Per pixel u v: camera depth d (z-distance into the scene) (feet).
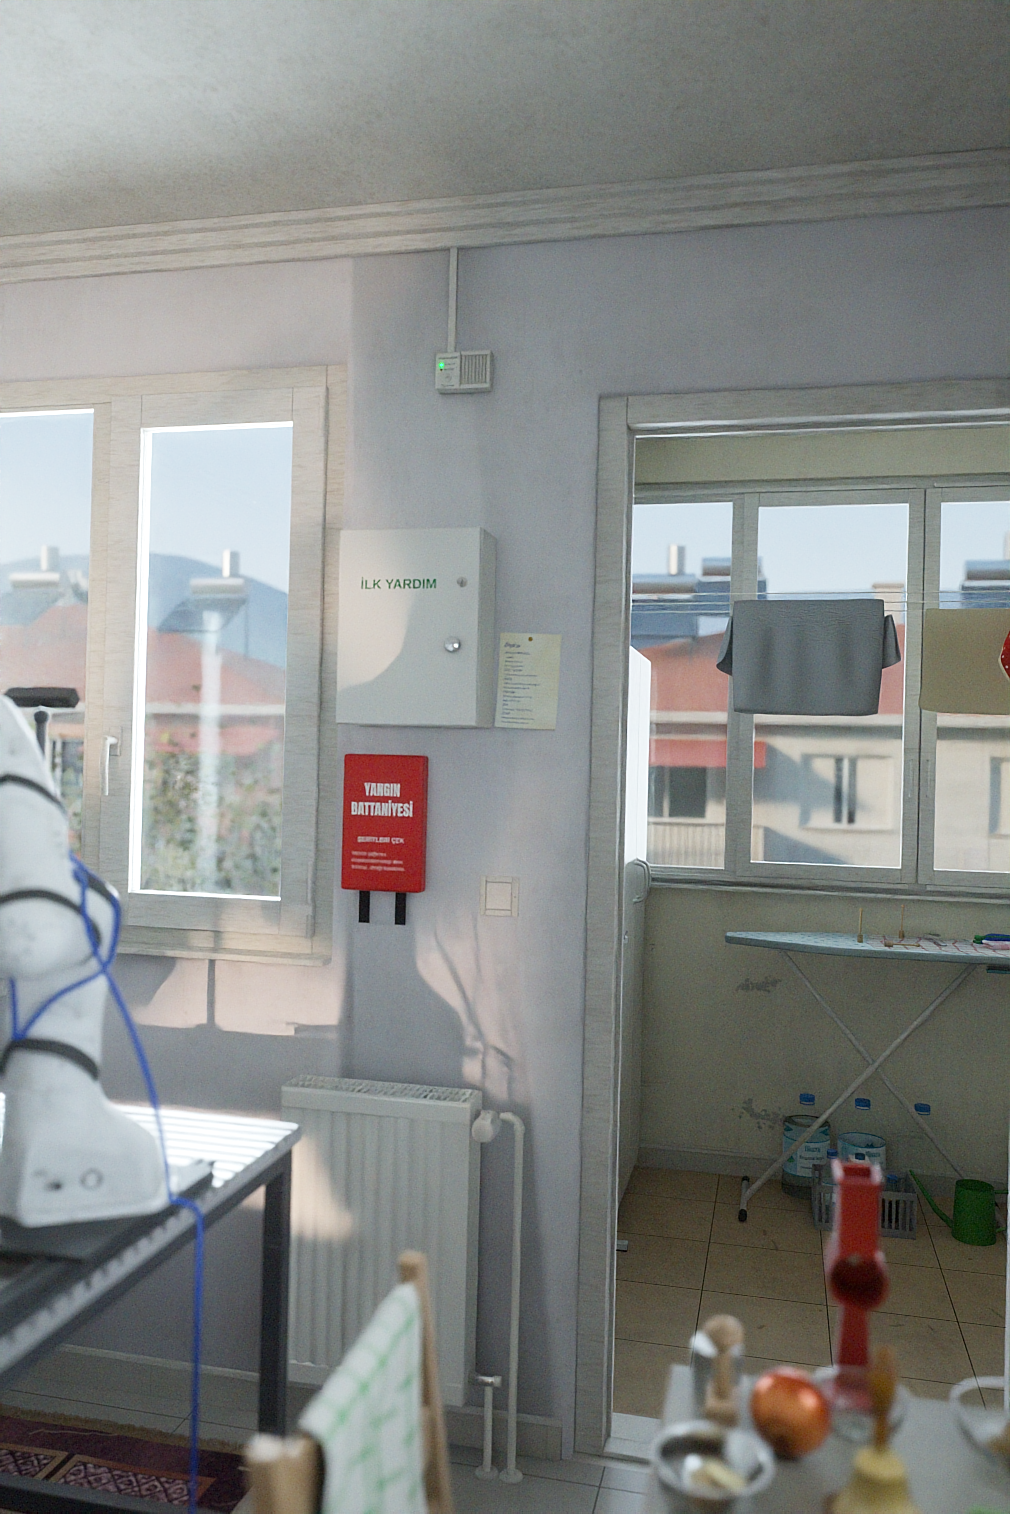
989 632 12.008
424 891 8.100
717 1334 3.763
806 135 7.030
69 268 8.720
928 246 7.415
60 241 8.592
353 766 8.084
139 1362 8.504
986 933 12.813
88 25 6.136
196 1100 8.463
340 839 8.244
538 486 7.961
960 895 12.972
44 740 6.288
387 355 8.218
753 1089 13.347
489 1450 7.638
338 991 8.231
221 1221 8.405
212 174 7.677
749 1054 13.363
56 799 4.702
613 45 6.197
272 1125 6.025
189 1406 8.352
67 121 7.075
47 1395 8.449
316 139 7.211
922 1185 11.879
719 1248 11.322
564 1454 7.825
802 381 7.578
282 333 8.399
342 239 8.224
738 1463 3.603
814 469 13.295
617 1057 8.060
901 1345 9.494
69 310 8.789
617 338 7.854
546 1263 7.871
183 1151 5.597
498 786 7.993
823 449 13.276
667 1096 13.564
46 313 8.833
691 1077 13.505
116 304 8.701
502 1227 7.942
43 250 8.679
